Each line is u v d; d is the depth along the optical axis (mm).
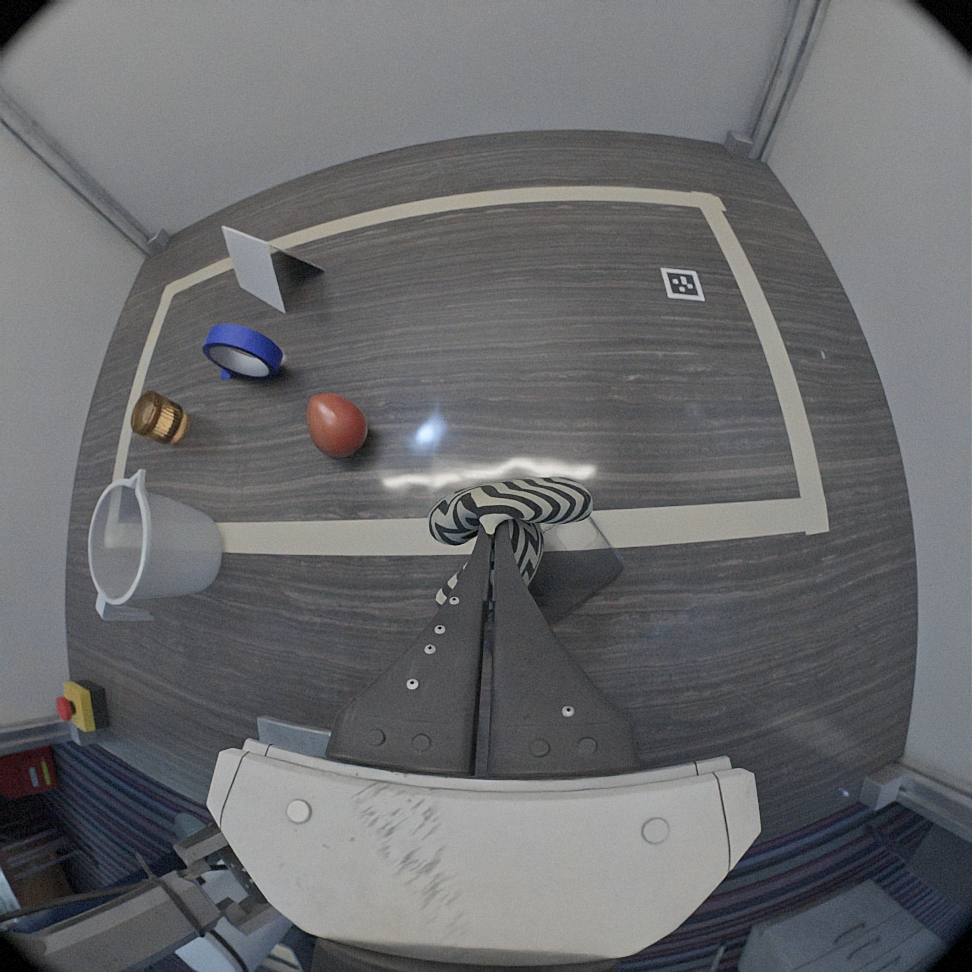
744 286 379
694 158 437
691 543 335
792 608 306
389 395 404
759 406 350
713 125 410
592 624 333
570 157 458
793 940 438
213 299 489
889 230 239
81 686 358
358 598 365
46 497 410
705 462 347
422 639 107
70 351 440
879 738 247
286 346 440
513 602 119
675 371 369
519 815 60
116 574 301
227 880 575
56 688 363
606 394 374
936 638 231
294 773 65
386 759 75
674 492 346
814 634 295
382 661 349
